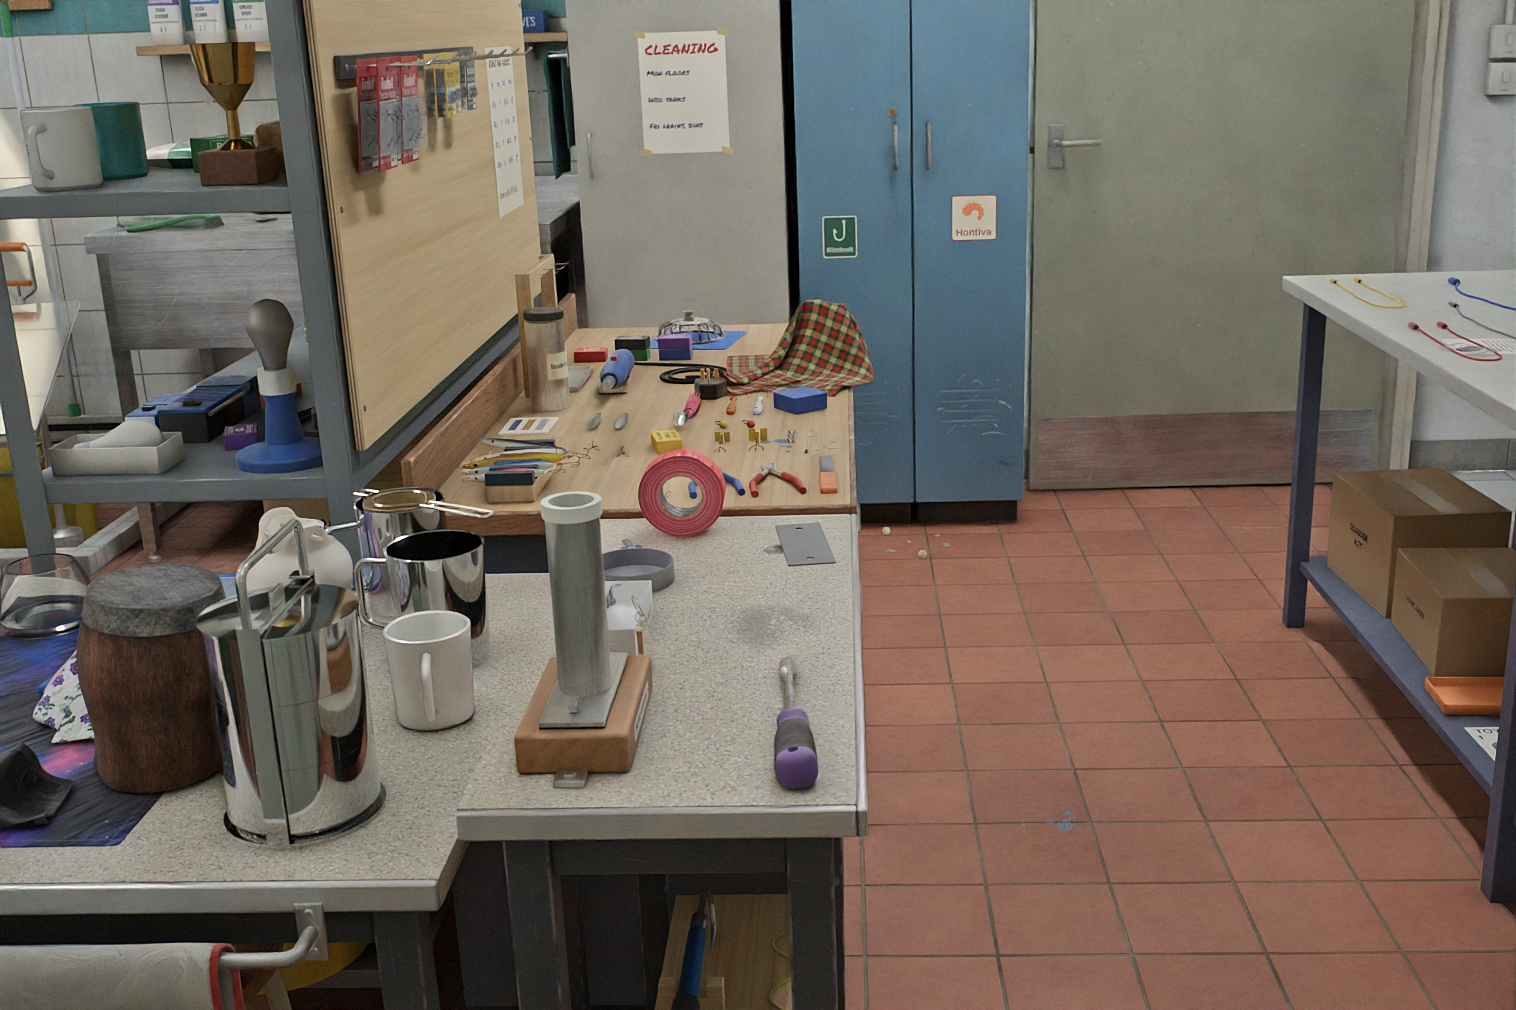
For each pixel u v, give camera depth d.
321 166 1.782
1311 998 2.200
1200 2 4.158
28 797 1.307
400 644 1.404
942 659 3.406
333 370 1.832
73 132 1.812
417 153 1.982
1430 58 4.222
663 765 1.222
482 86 2.521
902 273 4.063
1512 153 4.358
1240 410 4.492
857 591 1.581
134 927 1.237
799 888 1.196
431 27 2.214
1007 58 3.892
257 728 1.201
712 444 2.154
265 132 1.913
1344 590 3.289
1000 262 4.046
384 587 1.703
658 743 1.260
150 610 1.278
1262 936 2.351
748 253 4.062
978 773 2.887
